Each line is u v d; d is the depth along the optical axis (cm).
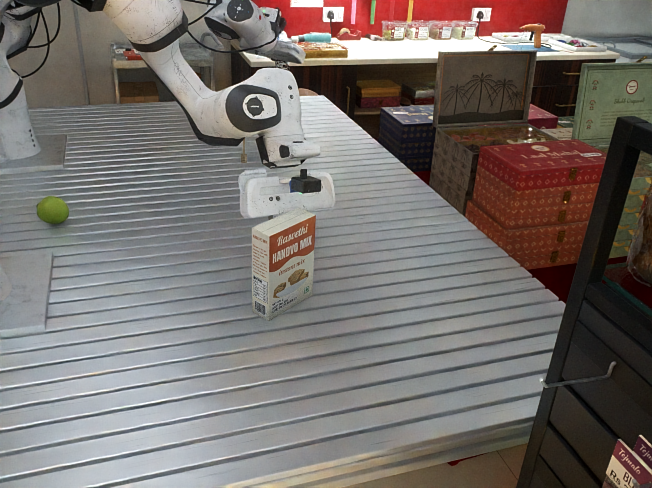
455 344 115.1
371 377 105.8
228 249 142.8
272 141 117.3
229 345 111.8
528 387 105.4
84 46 360.9
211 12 169.2
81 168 182.0
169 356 108.3
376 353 111.7
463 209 192.1
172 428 93.5
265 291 116.1
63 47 357.9
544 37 424.2
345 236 151.2
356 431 95.1
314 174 122.2
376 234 152.9
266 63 332.7
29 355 106.8
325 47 353.0
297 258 118.8
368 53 362.4
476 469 204.9
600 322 76.2
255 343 112.6
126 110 234.1
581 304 79.6
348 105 356.2
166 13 101.5
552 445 88.1
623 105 198.3
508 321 122.5
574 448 83.5
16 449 88.7
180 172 182.2
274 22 173.8
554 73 392.1
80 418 95.4
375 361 109.7
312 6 387.3
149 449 90.1
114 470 86.2
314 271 135.9
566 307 82.1
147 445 90.4
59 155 185.6
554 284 185.7
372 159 200.1
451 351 114.3
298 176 124.0
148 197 165.8
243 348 111.2
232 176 181.3
